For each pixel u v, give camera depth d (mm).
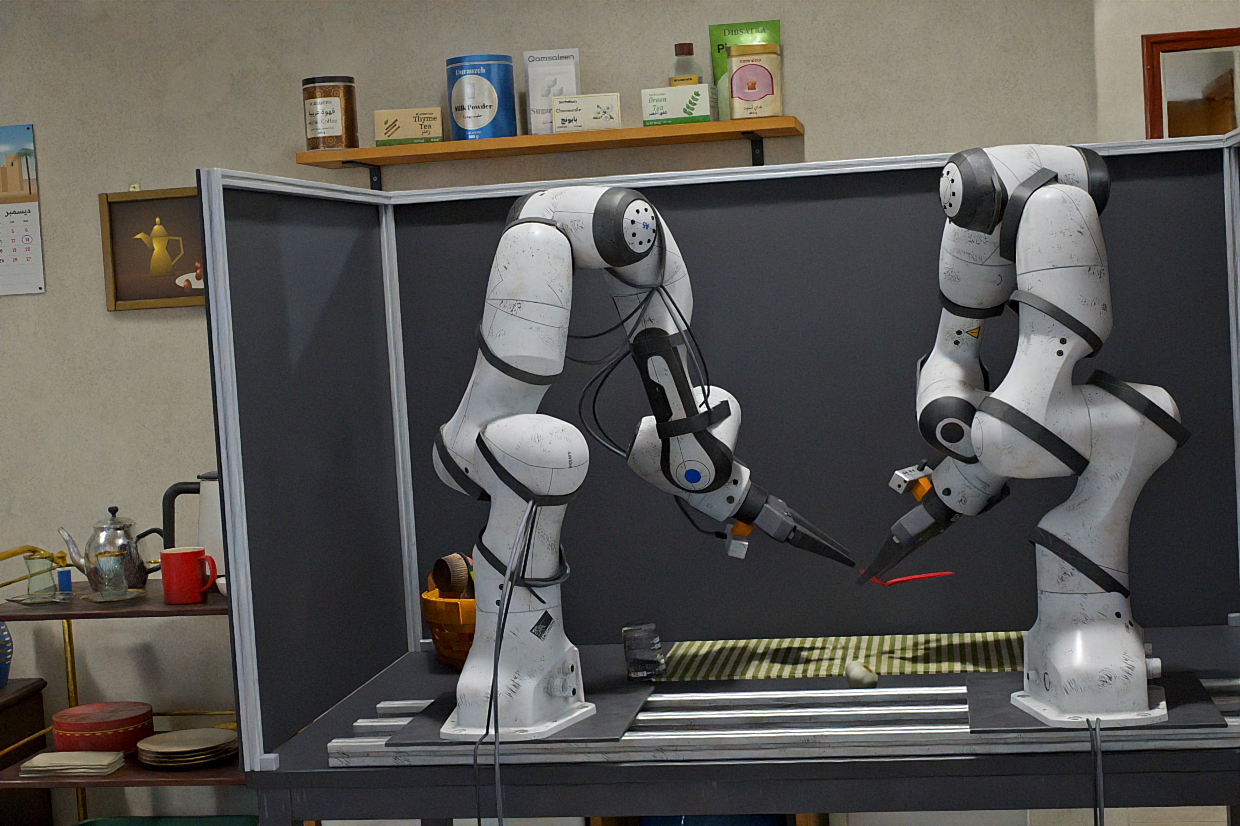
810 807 2330
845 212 3046
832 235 3052
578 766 2362
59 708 4047
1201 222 2961
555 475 2379
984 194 2398
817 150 3702
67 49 3936
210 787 4004
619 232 2483
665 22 3731
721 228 3079
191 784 3495
